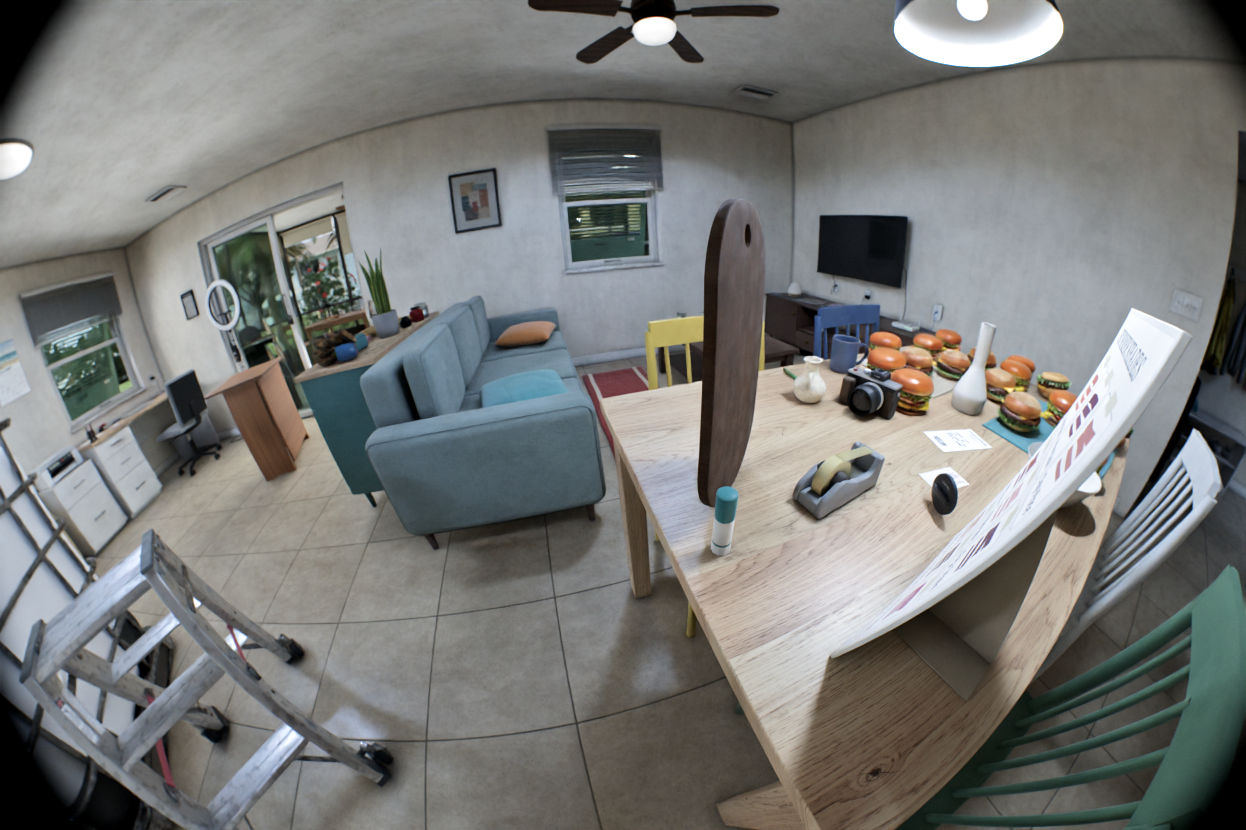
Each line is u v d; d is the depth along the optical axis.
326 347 1.163
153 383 1.601
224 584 0.886
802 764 0.175
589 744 0.656
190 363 1.869
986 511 0.266
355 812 0.361
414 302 2.578
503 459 1.155
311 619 0.880
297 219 3.554
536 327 2.483
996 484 0.414
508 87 1.848
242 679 0.314
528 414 1.132
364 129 1.805
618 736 0.677
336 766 0.456
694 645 0.920
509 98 2.034
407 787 0.473
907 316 2.250
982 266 1.544
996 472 0.440
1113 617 0.458
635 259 3.087
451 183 2.260
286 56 0.691
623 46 1.497
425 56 1.200
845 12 0.943
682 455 0.598
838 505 0.437
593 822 0.467
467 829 0.411
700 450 0.376
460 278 2.627
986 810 0.253
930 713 0.178
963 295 1.739
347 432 1.302
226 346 2.028
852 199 2.444
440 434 1.059
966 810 0.281
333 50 0.831
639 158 2.585
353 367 1.198
